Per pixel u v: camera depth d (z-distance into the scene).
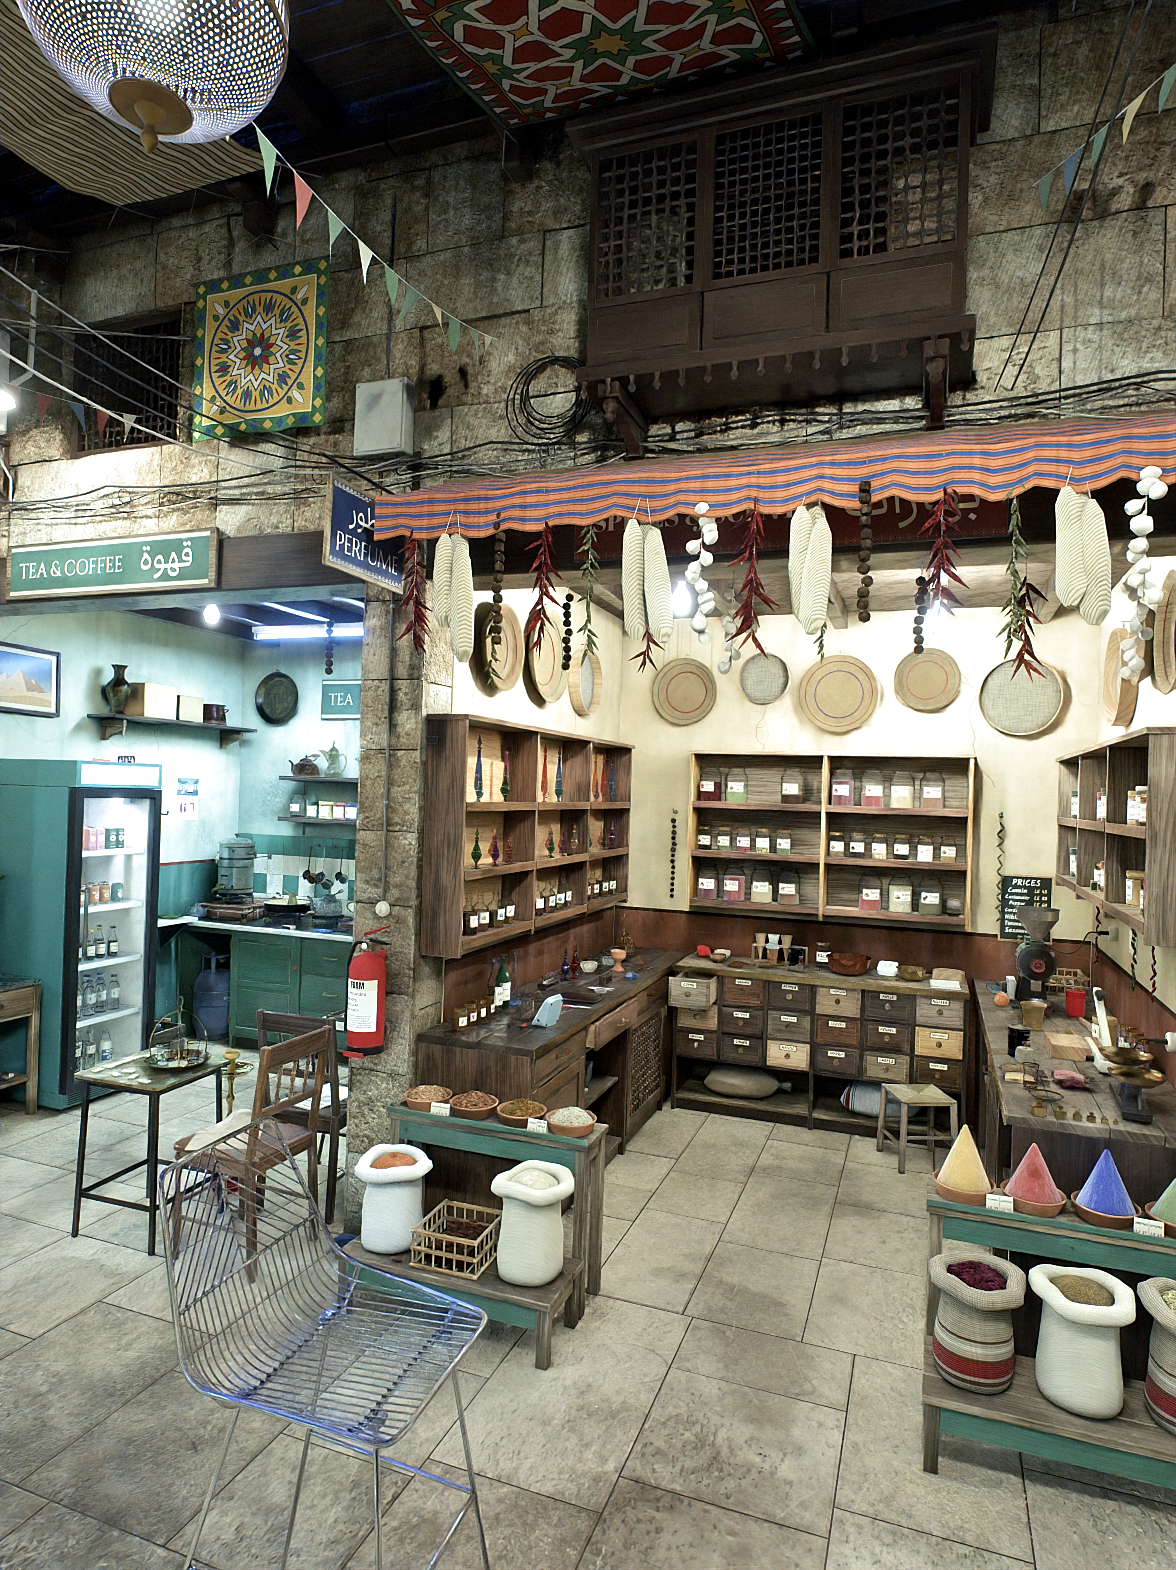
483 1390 2.830
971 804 5.094
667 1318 3.253
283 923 6.502
